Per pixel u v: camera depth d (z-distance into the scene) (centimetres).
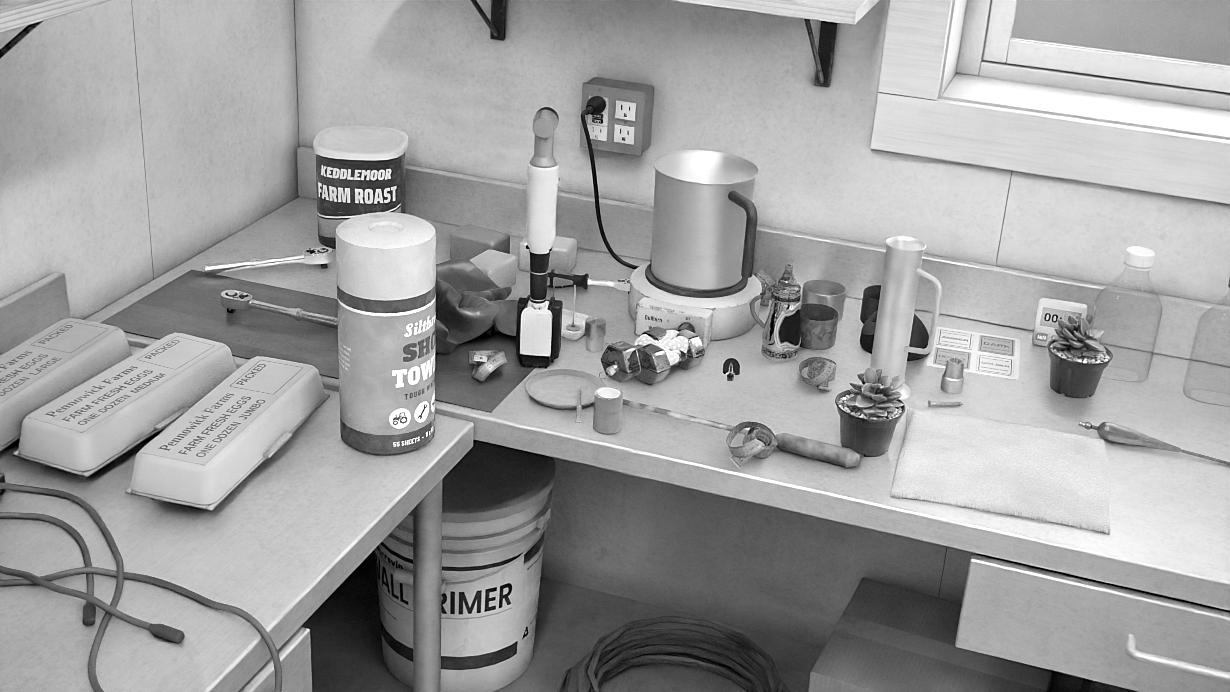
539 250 203.1
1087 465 193.8
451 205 260.0
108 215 220.5
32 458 177.2
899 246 204.9
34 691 142.9
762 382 211.9
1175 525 182.5
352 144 244.9
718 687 255.5
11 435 180.5
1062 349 212.7
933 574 257.8
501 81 250.0
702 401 205.6
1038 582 179.2
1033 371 220.2
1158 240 223.6
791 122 235.8
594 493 275.2
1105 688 226.6
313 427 192.9
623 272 246.1
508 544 238.1
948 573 256.8
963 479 188.7
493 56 248.8
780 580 268.8
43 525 168.8
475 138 255.7
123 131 220.1
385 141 247.3
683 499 269.2
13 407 180.7
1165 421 207.8
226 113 244.5
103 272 222.0
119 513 171.9
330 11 255.8
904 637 242.5
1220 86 227.4
